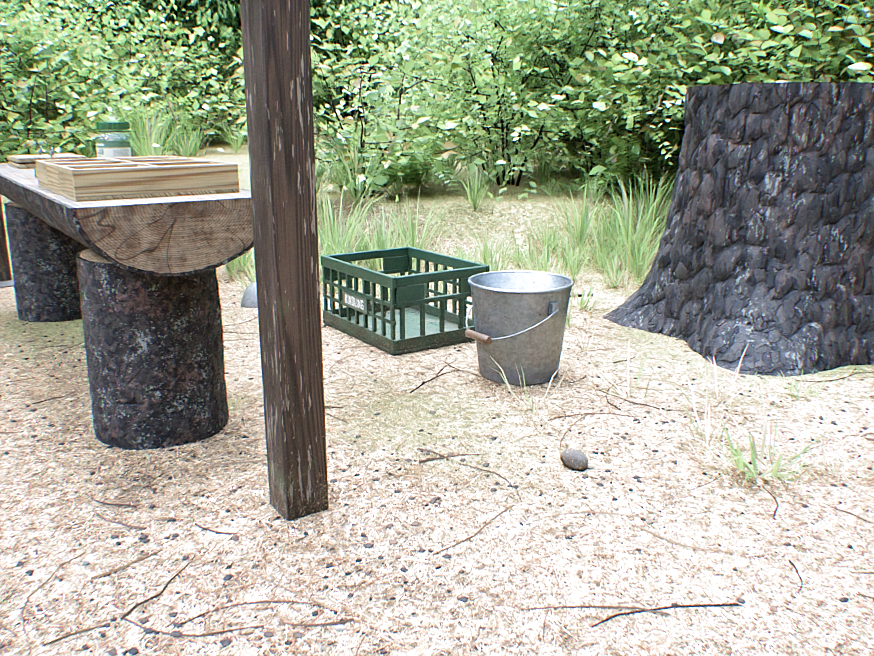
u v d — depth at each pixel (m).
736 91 1.904
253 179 1.074
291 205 1.057
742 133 1.909
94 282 1.348
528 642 0.886
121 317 1.351
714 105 1.975
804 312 1.868
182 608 0.947
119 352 1.368
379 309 2.377
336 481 1.286
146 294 1.346
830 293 1.867
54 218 1.338
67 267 2.294
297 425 1.134
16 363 1.913
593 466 1.335
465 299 2.188
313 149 1.057
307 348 1.116
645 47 3.628
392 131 3.492
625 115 3.355
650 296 2.224
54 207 1.259
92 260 1.357
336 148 3.207
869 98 1.787
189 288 1.391
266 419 1.169
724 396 1.640
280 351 1.094
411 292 1.961
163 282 1.352
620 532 1.125
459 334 2.075
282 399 1.112
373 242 2.948
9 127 4.568
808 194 1.849
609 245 3.065
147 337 1.364
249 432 1.488
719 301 1.974
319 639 0.891
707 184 2.003
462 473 1.314
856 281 1.869
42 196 1.327
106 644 0.881
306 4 1.008
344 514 1.174
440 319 2.034
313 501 1.177
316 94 3.412
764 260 1.905
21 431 1.489
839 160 1.818
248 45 1.022
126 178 1.266
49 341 2.103
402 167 3.960
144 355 1.370
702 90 2.008
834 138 1.815
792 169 1.852
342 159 3.258
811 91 1.800
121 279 1.335
